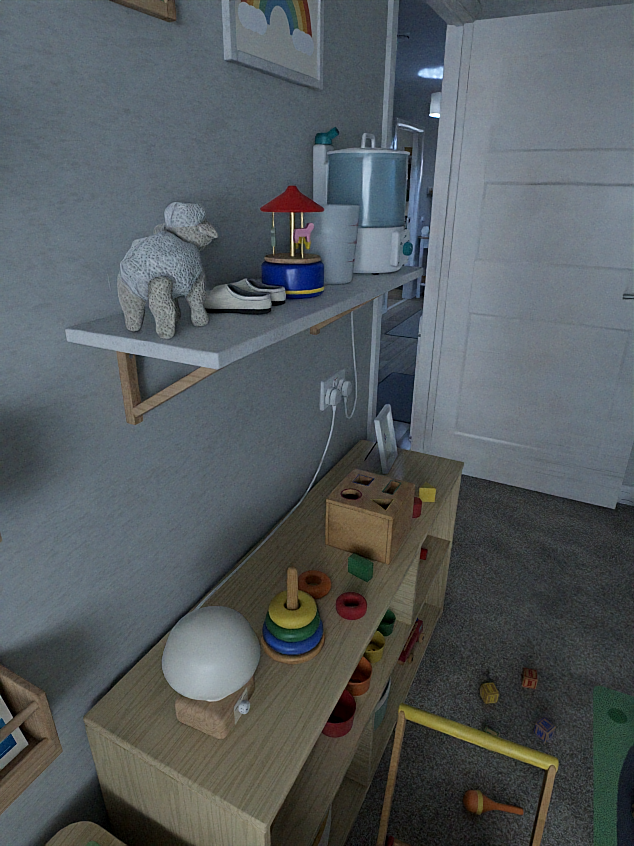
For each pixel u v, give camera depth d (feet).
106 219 2.384
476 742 3.192
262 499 4.204
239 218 3.253
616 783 4.389
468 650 5.708
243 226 3.305
